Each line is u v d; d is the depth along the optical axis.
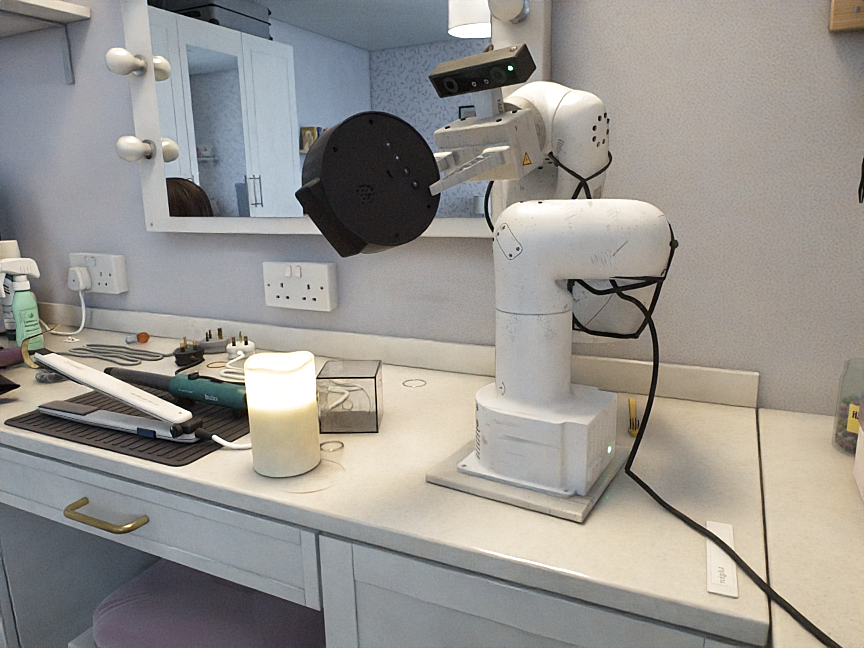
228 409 0.888
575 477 0.610
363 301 1.118
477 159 0.645
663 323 0.899
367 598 0.615
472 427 0.814
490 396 0.674
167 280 1.326
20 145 1.451
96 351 1.230
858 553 0.522
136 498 0.747
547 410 0.630
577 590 0.507
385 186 0.586
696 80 0.817
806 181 0.786
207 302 1.287
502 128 0.638
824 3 0.741
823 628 0.436
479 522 0.586
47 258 1.491
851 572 0.497
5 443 0.844
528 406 0.635
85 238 1.415
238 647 0.842
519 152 0.652
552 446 0.605
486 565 0.541
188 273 1.294
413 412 0.873
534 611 0.530
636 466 0.693
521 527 0.576
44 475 0.825
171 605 0.927
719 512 0.593
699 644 0.472
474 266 1.010
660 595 0.478
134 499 0.749
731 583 0.485
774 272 0.823
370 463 0.716
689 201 0.851
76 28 1.294
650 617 0.485
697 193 0.845
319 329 1.168
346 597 0.623
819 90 0.761
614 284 0.651
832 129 0.763
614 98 0.866
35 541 0.998
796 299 0.818
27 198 1.479
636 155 0.869
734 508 0.599
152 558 1.213
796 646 0.420
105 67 1.280
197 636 0.863
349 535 0.603
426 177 0.612
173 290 1.324
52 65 1.349
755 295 0.839
